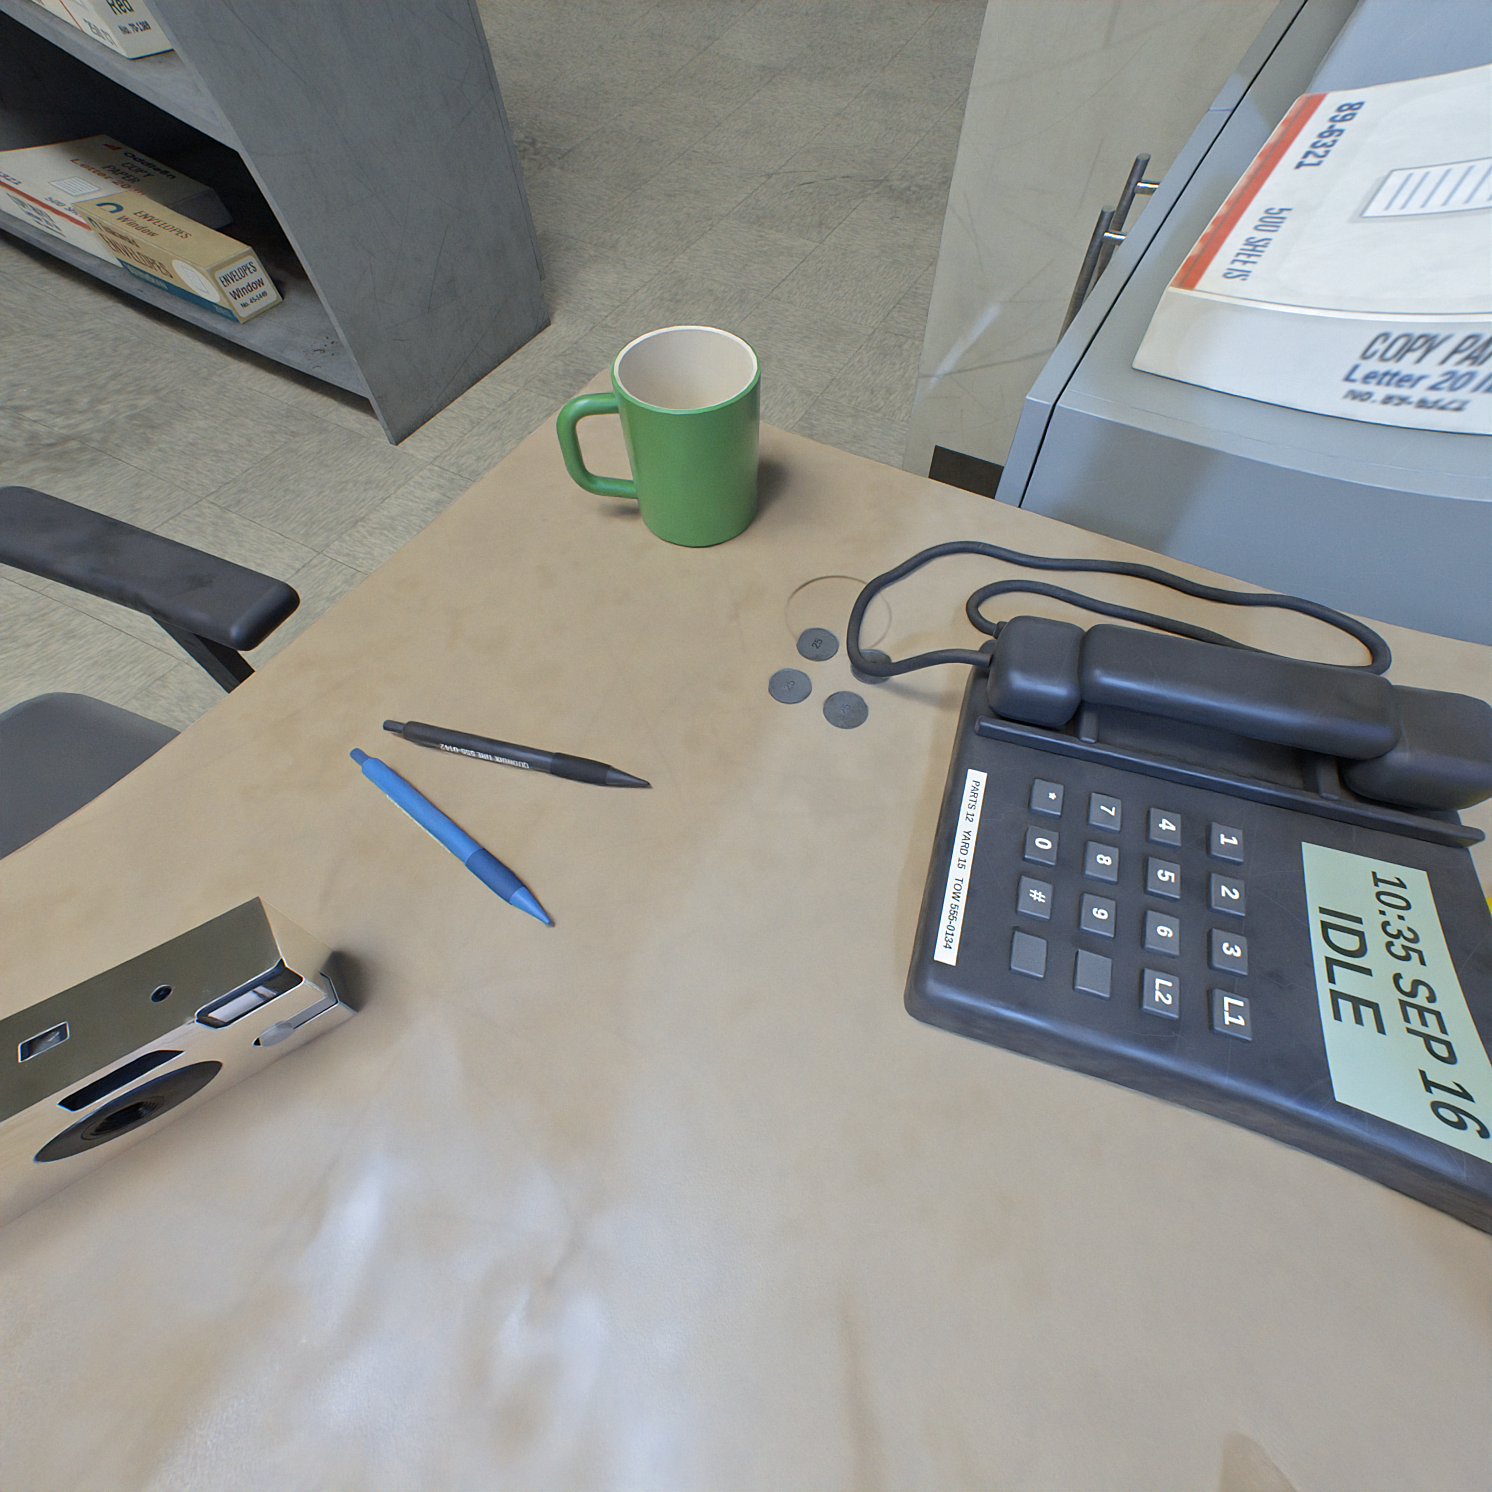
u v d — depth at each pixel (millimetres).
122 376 1838
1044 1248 293
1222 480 492
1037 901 319
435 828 377
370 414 1787
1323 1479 273
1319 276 479
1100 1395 275
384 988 347
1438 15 621
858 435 1737
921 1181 304
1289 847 336
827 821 389
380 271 1541
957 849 336
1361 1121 282
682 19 3006
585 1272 290
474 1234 297
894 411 1782
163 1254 301
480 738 404
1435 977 308
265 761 411
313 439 1739
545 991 345
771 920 361
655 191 2367
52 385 1803
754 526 507
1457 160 519
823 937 356
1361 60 636
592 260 2154
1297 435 484
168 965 292
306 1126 318
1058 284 1245
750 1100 320
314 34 1363
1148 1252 293
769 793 398
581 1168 308
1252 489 487
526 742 416
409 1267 293
